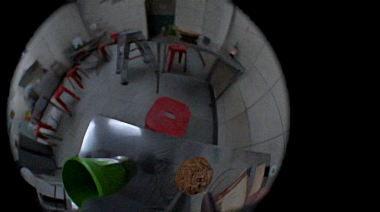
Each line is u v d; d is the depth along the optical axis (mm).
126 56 885
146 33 2001
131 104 1109
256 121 246
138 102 1113
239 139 401
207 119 941
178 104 548
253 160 98
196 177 121
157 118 517
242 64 345
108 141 176
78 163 90
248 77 308
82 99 1260
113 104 1134
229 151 138
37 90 832
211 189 107
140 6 987
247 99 355
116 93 1218
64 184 50
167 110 533
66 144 907
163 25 2236
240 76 416
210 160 139
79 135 965
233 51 353
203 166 129
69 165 73
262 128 178
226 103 678
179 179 125
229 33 326
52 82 1357
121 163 154
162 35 524
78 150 870
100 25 1613
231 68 541
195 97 1093
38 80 787
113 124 193
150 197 119
